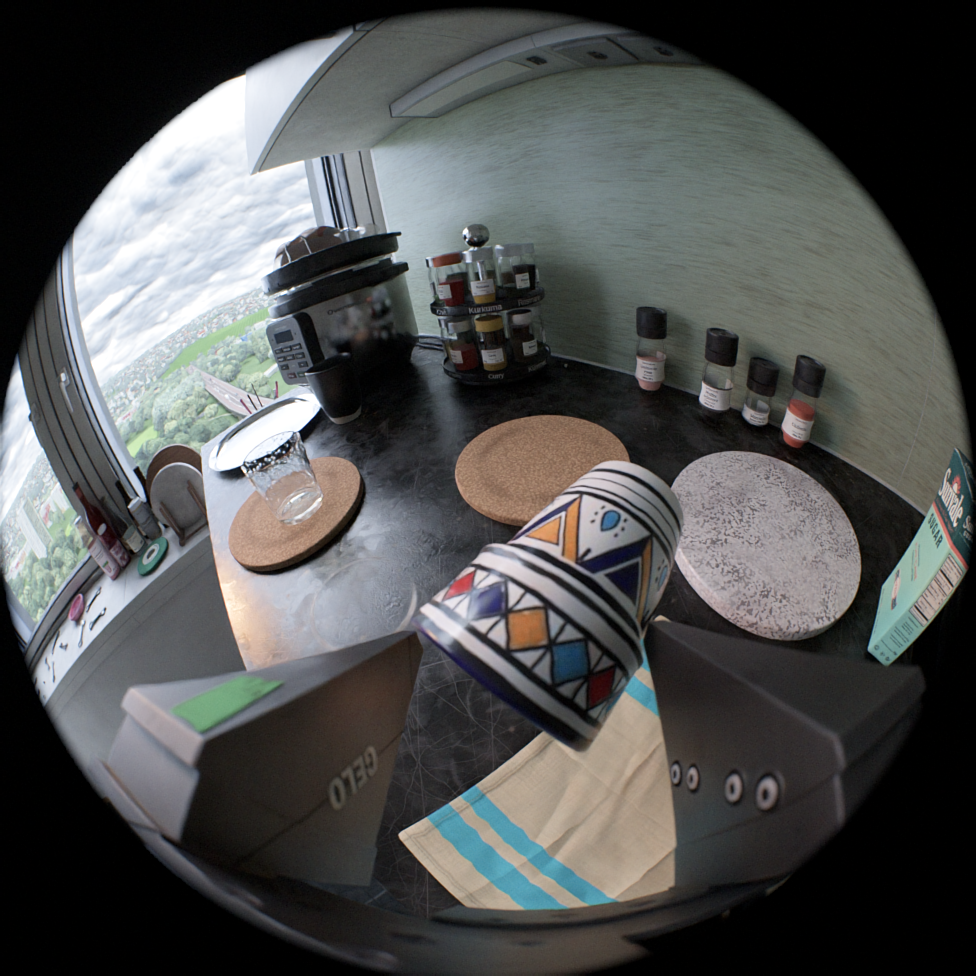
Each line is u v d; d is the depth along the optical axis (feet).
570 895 0.318
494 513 1.106
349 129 1.343
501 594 0.348
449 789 0.553
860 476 0.927
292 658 0.828
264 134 0.965
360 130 1.425
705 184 0.846
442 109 1.223
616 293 1.572
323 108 0.885
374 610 0.931
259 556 1.110
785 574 0.707
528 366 1.788
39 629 1.217
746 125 0.439
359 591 0.987
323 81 0.575
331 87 0.668
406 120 1.456
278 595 1.007
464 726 0.664
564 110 0.947
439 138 1.504
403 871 0.394
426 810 0.516
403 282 2.010
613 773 0.524
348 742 0.203
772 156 0.483
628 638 0.331
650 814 0.429
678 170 0.882
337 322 1.786
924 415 0.506
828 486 0.944
